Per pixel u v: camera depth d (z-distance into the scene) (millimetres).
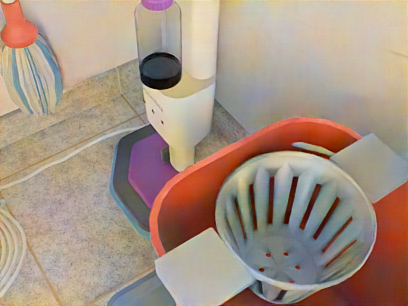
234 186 580
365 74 704
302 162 596
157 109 851
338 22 703
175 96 797
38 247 975
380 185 566
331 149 652
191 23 736
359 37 683
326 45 744
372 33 661
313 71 795
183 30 765
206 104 838
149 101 866
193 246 517
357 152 594
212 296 485
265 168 598
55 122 1164
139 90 1236
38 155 1111
